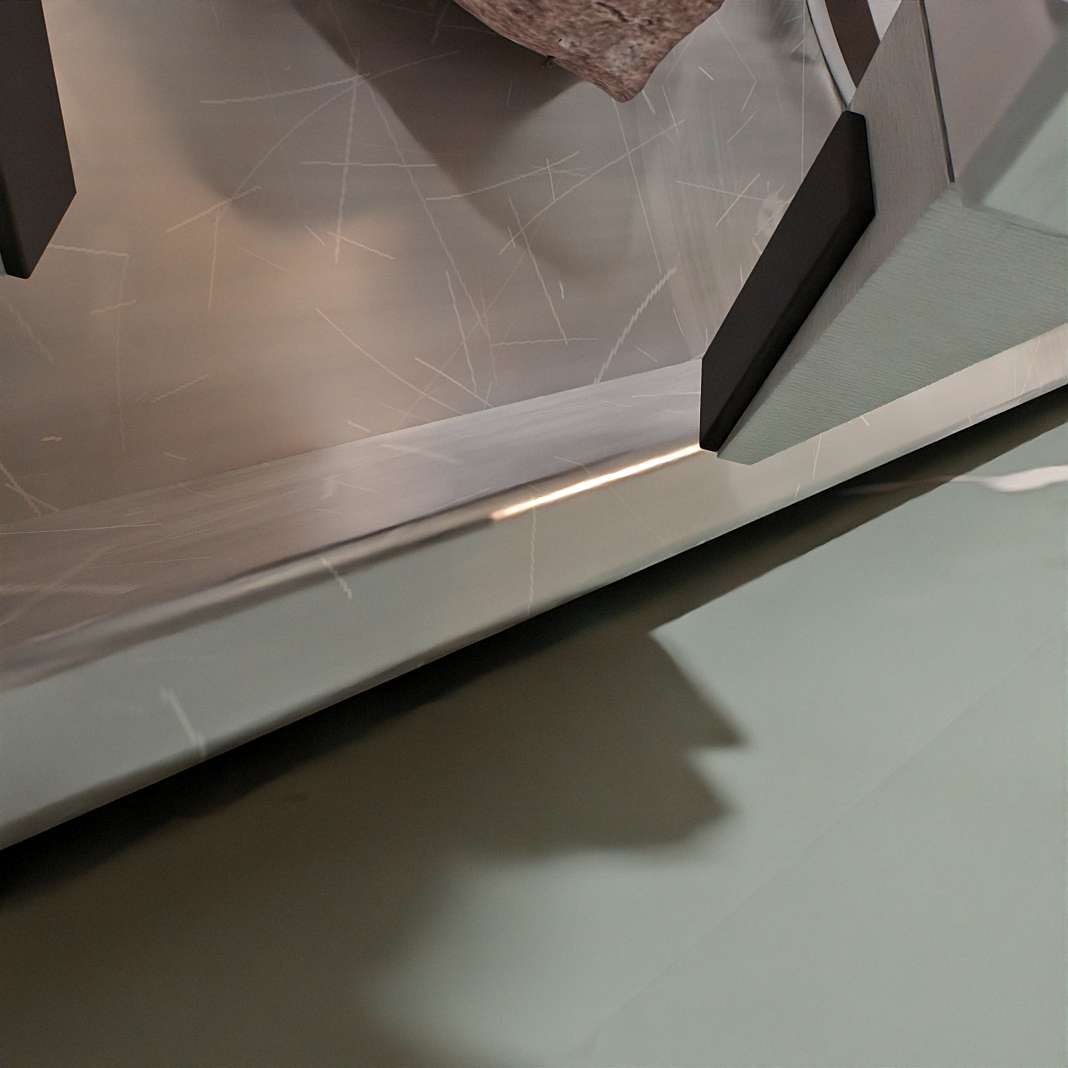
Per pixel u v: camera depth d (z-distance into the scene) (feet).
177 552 0.332
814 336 0.257
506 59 0.670
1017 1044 0.226
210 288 0.538
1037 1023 0.231
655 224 0.783
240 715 0.282
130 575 0.307
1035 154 0.182
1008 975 0.247
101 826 0.404
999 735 0.366
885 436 0.526
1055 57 0.171
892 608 0.513
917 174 0.219
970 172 0.191
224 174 0.540
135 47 0.504
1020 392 0.644
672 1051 0.239
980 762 0.349
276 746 0.458
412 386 0.633
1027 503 0.671
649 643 0.517
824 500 0.768
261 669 0.286
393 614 0.316
